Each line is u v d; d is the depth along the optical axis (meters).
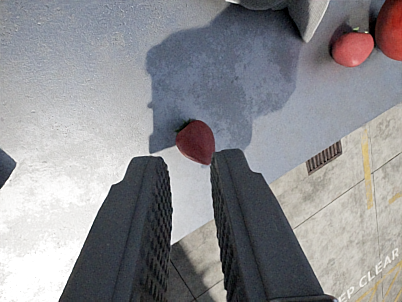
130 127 0.106
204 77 0.113
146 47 0.100
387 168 1.711
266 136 0.138
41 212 0.100
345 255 1.788
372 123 1.507
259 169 0.142
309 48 0.134
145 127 0.108
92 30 0.091
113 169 0.107
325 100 0.149
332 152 1.427
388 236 1.985
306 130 0.149
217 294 1.343
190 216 0.131
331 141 0.162
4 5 0.079
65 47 0.089
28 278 0.105
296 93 0.138
